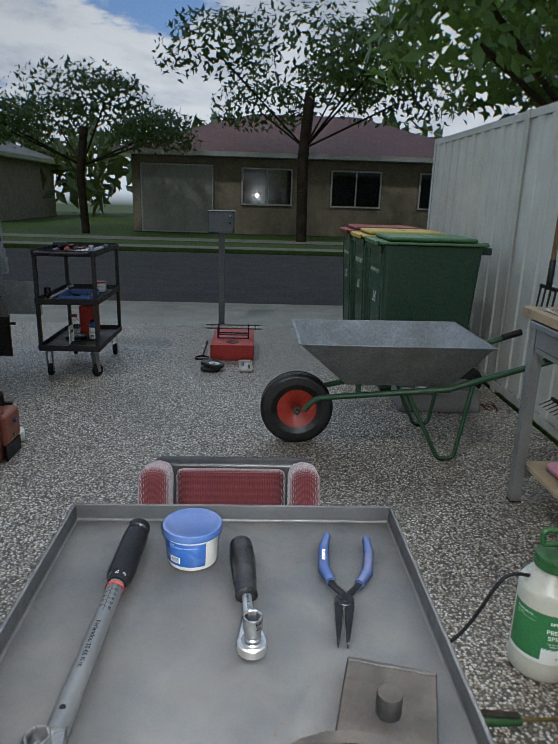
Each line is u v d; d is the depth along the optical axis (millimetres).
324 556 760
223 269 5983
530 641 1632
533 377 2492
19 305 4543
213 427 3404
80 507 851
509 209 3991
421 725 512
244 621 597
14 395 3833
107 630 628
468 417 3683
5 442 2866
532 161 3651
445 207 5318
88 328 4584
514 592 2037
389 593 715
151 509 855
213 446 3147
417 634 649
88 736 516
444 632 618
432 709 529
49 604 679
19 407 3625
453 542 2326
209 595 702
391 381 3005
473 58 5029
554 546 1609
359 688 549
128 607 677
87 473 2804
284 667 598
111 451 3049
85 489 2653
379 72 6266
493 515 2536
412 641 638
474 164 4649
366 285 4538
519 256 3807
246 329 5333
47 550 738
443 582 2080
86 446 3100
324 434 3351
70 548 786
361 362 2905
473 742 521
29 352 4854
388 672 569
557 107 3354
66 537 808
